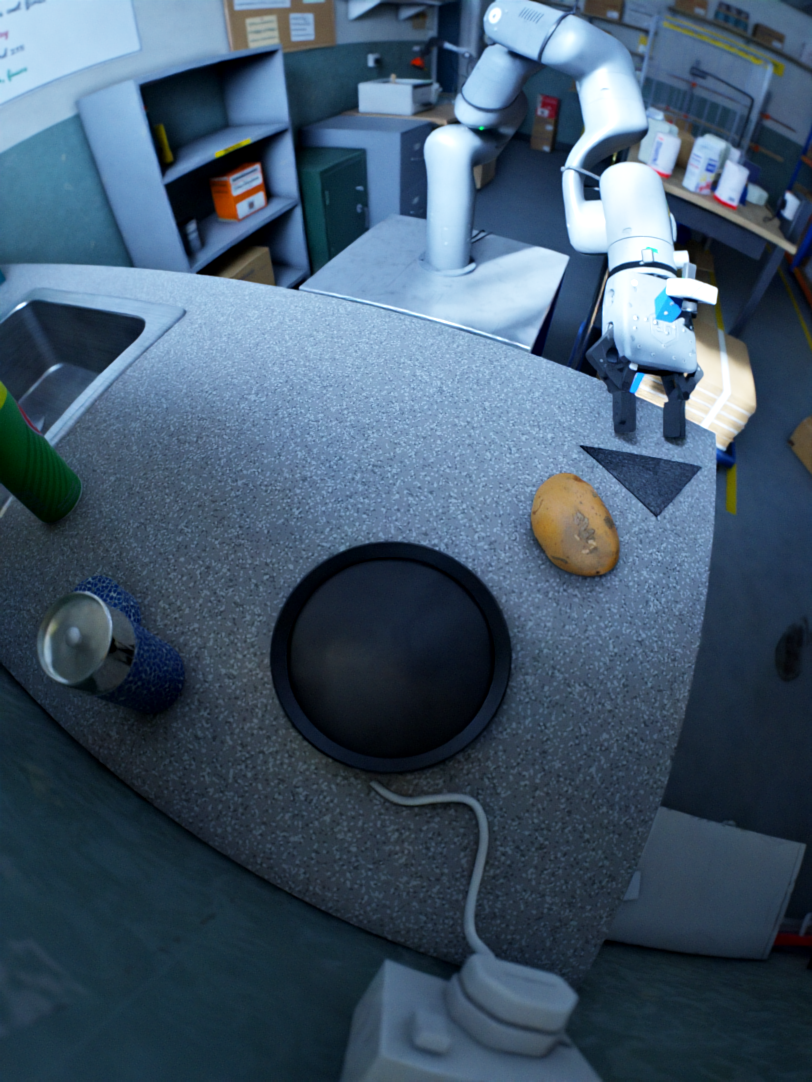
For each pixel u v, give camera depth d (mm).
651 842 463
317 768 310
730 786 1018
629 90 333
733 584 1338
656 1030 154
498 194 2861
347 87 1889
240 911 201
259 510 416
